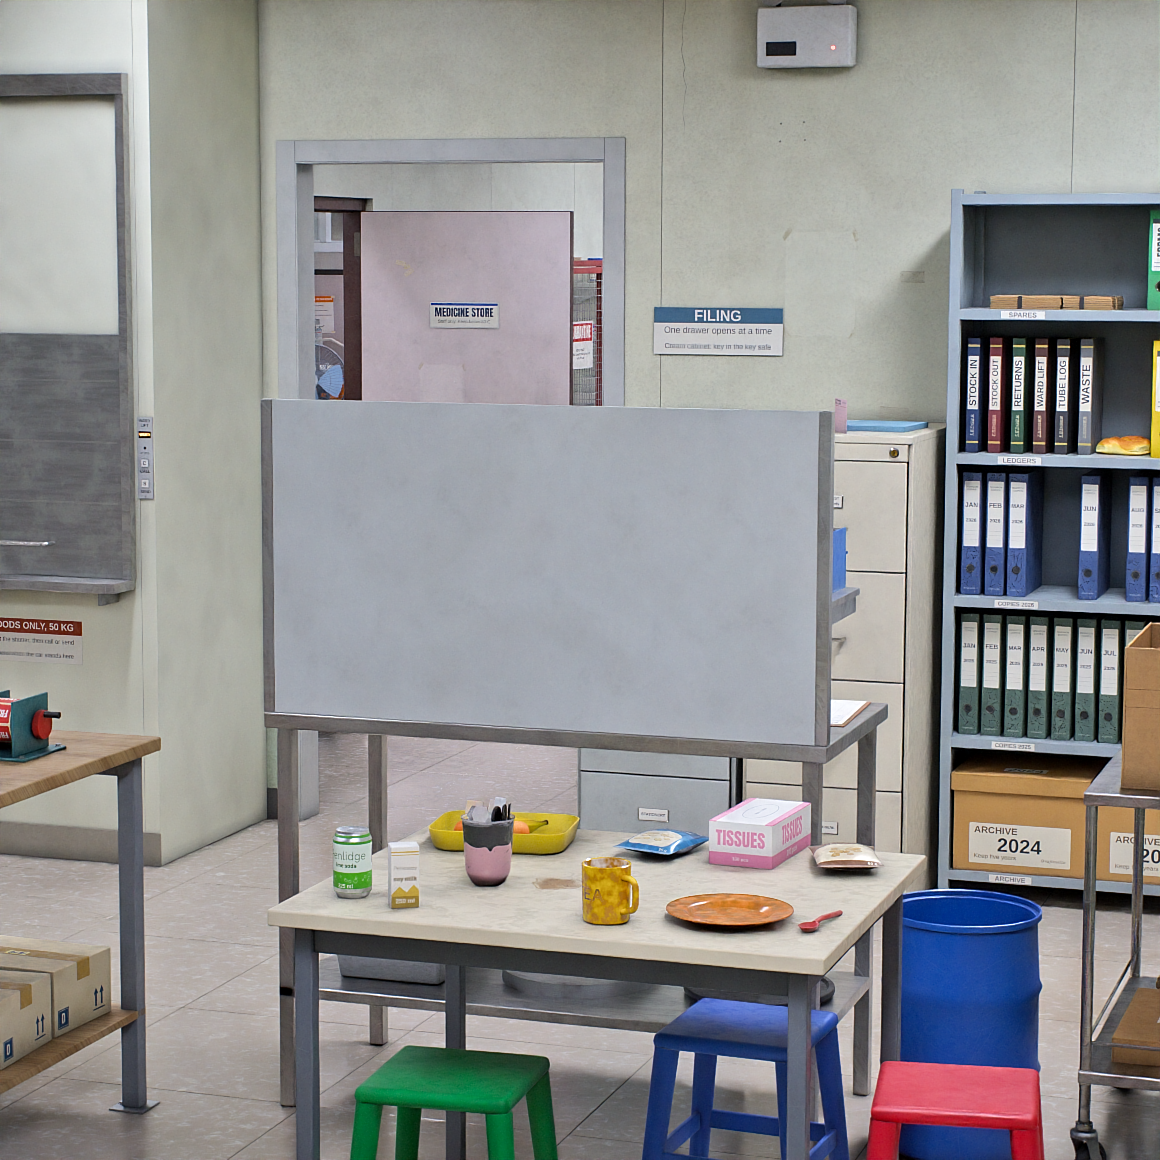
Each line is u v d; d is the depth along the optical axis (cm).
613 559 549.5
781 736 542.3
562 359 1143.9
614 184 824.3
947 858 775.8
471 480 557.5
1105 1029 561.0
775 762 761.9
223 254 839.5
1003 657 774.7
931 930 545.6
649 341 826.8
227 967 702.8
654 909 456.1
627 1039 639.8
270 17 854.9
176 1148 561.8
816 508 534.8
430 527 561.6
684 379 824.6
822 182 804.2
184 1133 571.3
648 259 824.0
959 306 757.2
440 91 839.5
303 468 569.3
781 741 542.4
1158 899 780.2
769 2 795.4
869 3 793.9
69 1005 567.8
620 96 821.2
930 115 791.8
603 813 780.1
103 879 800.3
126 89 790.8
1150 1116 584.9
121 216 793.3
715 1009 501.6
